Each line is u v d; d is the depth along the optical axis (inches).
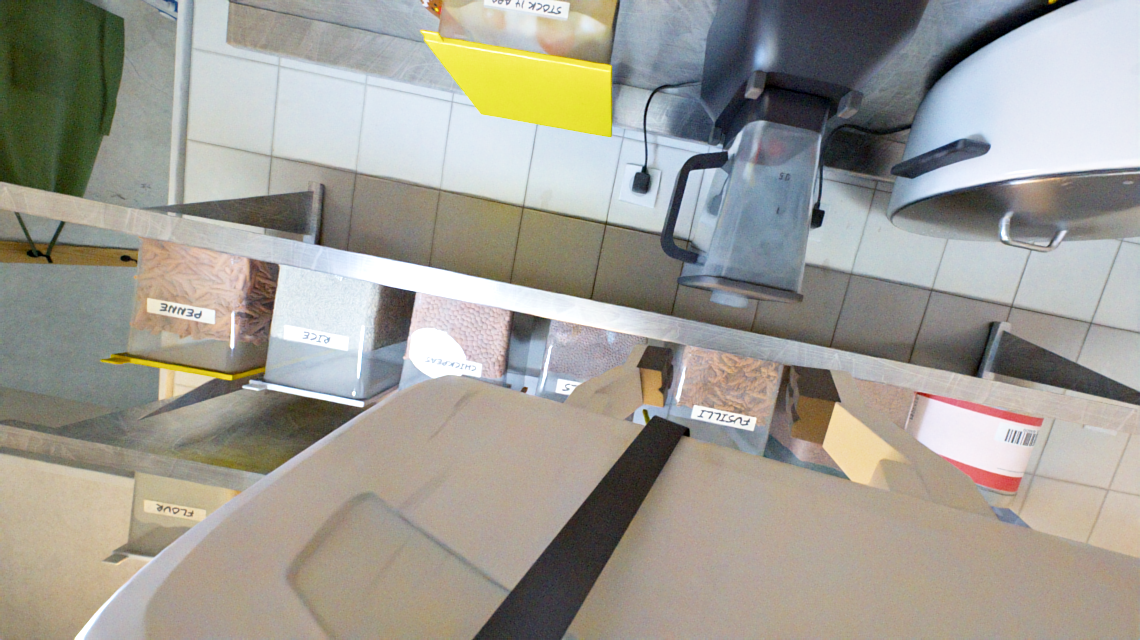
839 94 12.73
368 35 23.81
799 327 26.67
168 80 52.17
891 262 26.02
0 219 40.20
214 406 22.16
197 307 16.92
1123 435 27.44
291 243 14.47
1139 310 26.27
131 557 18.20
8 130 38.45
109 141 47.45
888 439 2.50
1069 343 26.62
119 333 52.35
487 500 2.24
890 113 21.51
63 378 47.58
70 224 45.49
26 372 44.30
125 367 53.81
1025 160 12.97
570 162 25.39
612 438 2.56
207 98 25.11
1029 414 15.85
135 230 14.47
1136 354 26.67
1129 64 11.27
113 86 45.30
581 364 17.22
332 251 14.49
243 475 15.73
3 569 29.82
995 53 14.35
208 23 24.51
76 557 29.61
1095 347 26.63
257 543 2.11
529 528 2.01
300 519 2.29
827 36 11.47
